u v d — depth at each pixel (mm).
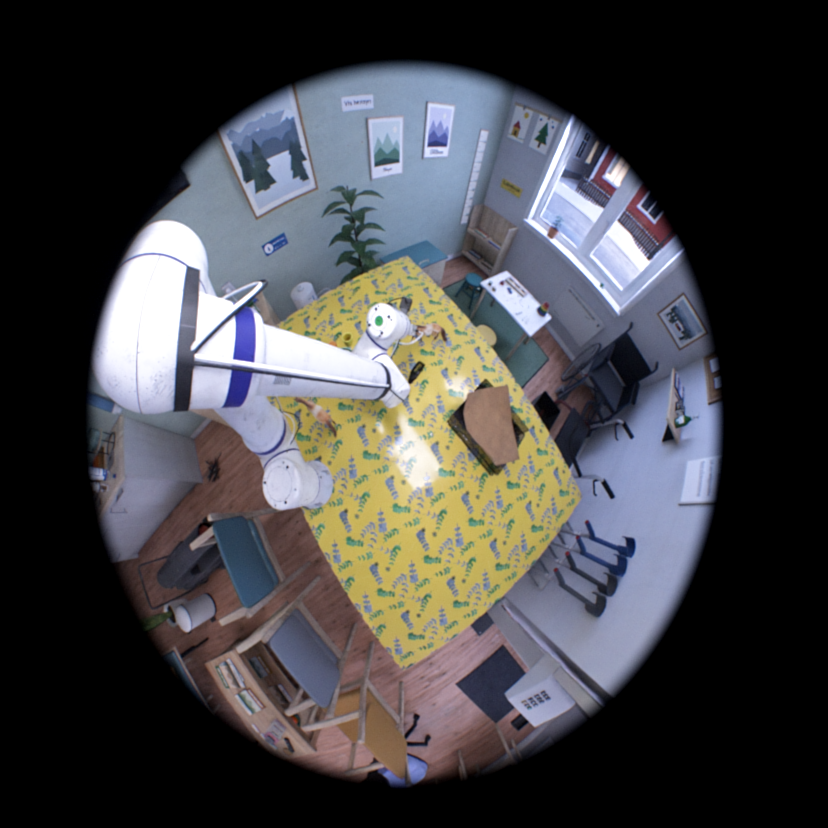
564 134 639
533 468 868
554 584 824
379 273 1161
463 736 914
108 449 656
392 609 697
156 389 99
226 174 493
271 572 991
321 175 836
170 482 1113
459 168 1238
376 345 598
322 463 841
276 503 534
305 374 239
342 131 653
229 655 772
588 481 1251
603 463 1221
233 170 497
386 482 839
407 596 715
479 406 867
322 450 864
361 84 441
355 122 634
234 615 716
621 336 1166
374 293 1109
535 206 1342
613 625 391
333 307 1076
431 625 679
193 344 118
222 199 578
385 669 1170
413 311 1077
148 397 95
